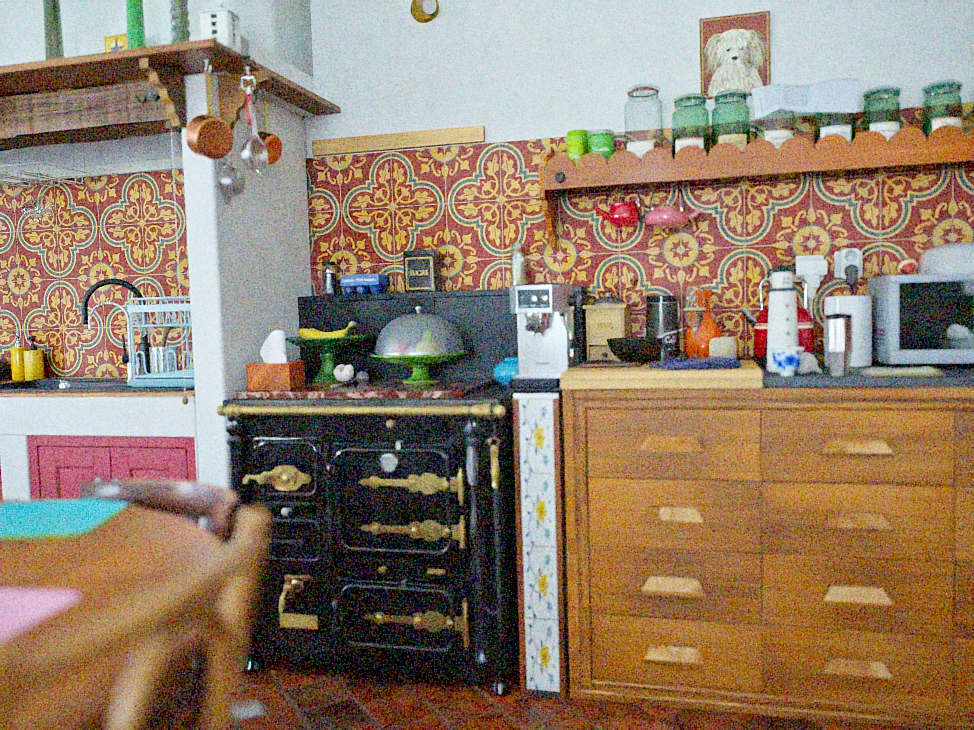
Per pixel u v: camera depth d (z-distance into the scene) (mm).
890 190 2556
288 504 2466
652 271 2758
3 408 2742
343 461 2406
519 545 2340
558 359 2430
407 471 2356
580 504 2307
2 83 2523
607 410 2270
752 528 2192
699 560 2233
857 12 2556
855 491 2120
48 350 3407
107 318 3323
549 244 2841
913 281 2243
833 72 2585
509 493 2383
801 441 2146
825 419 2127
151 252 3249
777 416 2157
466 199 2906
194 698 1368
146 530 1317
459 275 2931
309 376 2987
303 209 3034
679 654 2241
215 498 1527
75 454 2691
